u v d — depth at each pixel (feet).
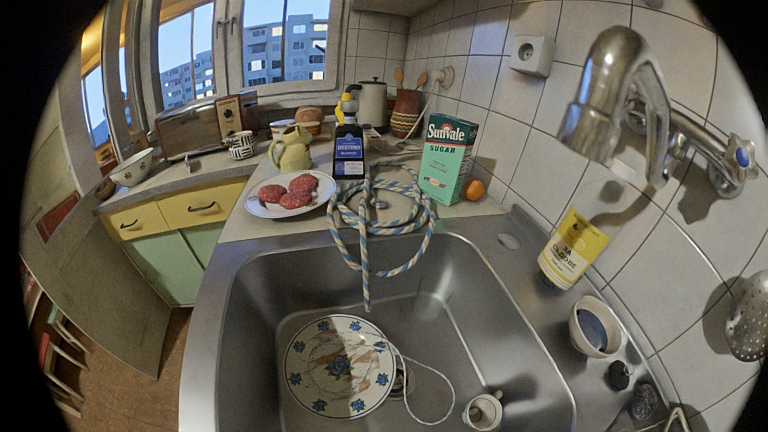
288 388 0.859
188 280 2.428
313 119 2.462
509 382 0.884
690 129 0.209
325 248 1.048
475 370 1.120
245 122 1.927
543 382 0.696
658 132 0.202
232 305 0.746
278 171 1.616
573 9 0.496
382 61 2.779
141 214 1.435
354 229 1.152
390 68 2.898
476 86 1.555
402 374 1.076
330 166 1.753
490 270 1.052
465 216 1.390
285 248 0.984
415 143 2.485
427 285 1.493
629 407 0.442
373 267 1.234
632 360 0.591
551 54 0.792
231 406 0.483
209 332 0.592
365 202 1.274
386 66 2.858
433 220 1.222
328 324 1.187
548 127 1.043
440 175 1.358
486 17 1.123
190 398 0.389
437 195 1.454
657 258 0.545
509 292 0.943
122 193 1.191
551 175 1.114
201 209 1.727
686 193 0.367
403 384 1.032
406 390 1.005
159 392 1.615
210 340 0.572
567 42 0.670
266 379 0.822
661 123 0.178
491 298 1.046
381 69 2.875
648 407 0.353
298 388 0.878
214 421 0.371
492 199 1.643
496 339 1.001
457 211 1.421
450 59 1.775
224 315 0.668
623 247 0.728
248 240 0.985
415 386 1.026
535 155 1.198
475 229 1.291
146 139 1.704
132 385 1.352
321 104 2.812
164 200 1.524
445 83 1.882
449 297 1.424
